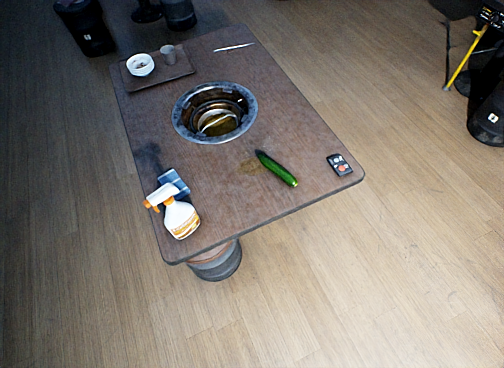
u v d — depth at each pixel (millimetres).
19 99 2558
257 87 1368
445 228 1684
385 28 2728
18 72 2767
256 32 2839
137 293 1612
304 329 1462
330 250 1663
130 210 1892
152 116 1315
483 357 1351
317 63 2532
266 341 1446
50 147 2232
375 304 1499
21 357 1485
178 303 1569
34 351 1495
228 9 3096
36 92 2593
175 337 1484
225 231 998
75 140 2252
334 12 2926
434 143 2002
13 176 2108
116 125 2306
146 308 1568
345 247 1666
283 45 2700
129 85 1435
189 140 1225
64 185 2034
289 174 1057
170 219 881
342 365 1372
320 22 2853
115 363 1442
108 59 2776
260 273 1622
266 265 1643
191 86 1404
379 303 1500
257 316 1508
